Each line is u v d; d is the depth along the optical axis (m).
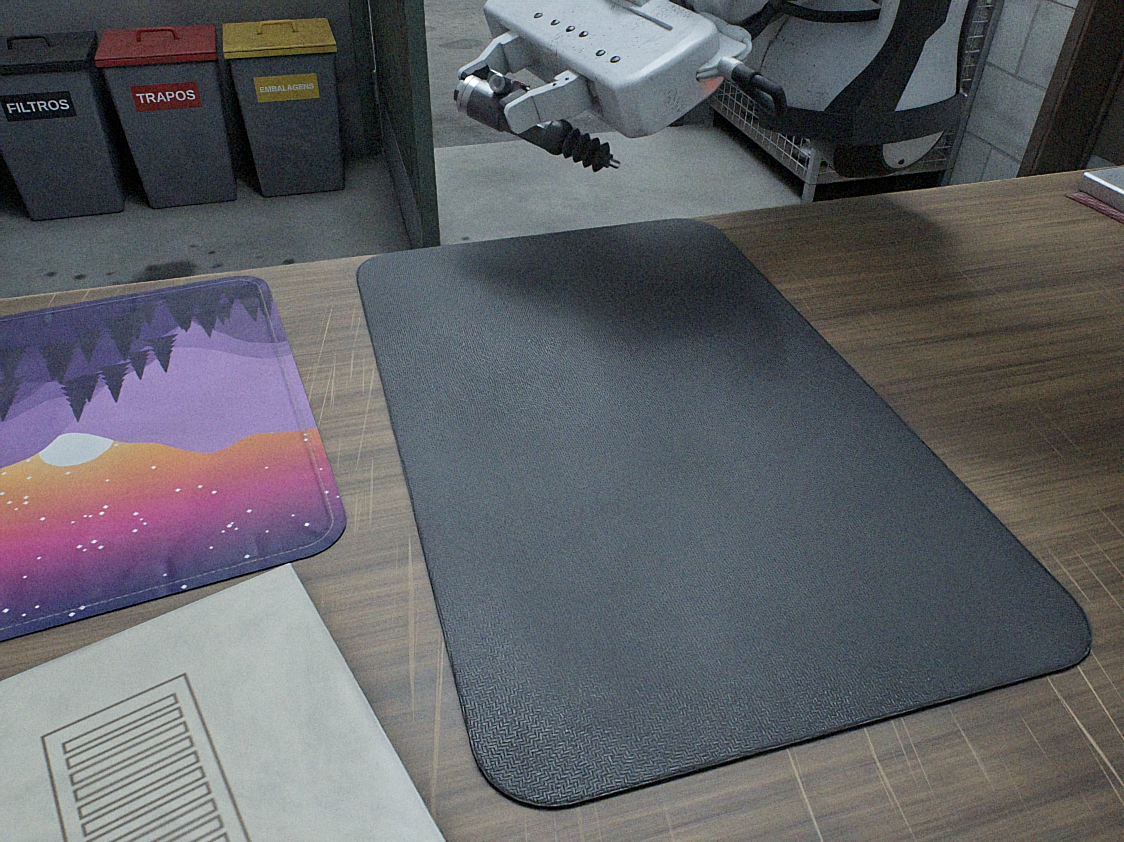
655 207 2.697
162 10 2.559
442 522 0.395
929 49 0.553
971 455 0.439
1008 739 0.317
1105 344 0.521
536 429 0.447
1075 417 0.465
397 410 0.457
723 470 0.425
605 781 0.300
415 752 0.309
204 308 0.533
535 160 2.965
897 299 0.557
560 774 0.302
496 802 0.295
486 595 0.362
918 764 0.309
